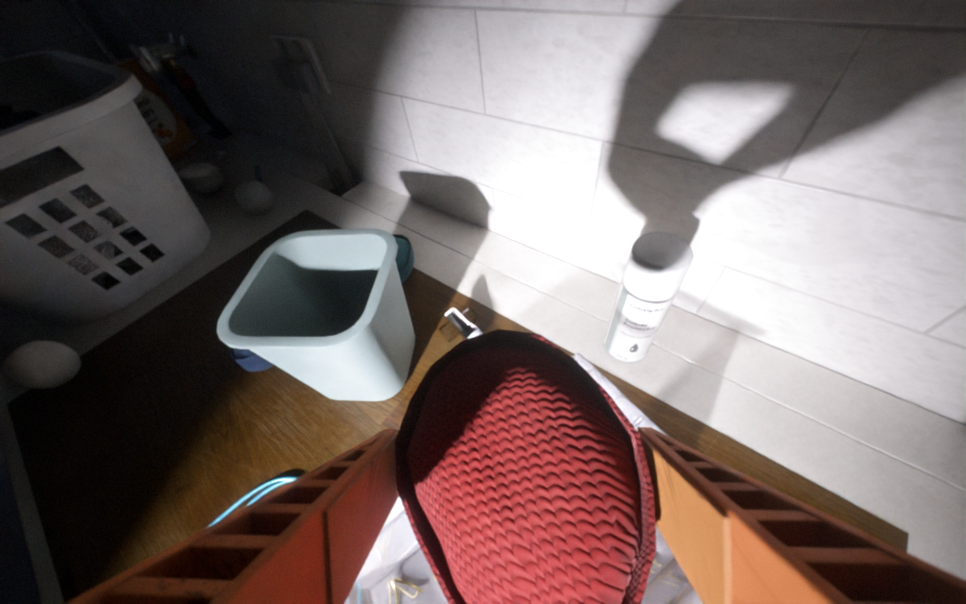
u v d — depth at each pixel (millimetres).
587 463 84
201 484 363
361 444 99
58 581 323
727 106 270
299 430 387
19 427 433
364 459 88
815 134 250
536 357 101
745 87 256
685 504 75
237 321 306
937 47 195
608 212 402
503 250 530
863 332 318
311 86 559
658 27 264
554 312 447
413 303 484
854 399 340
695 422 343
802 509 61
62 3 907
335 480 78
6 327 555
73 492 373
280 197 704
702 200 328
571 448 85
